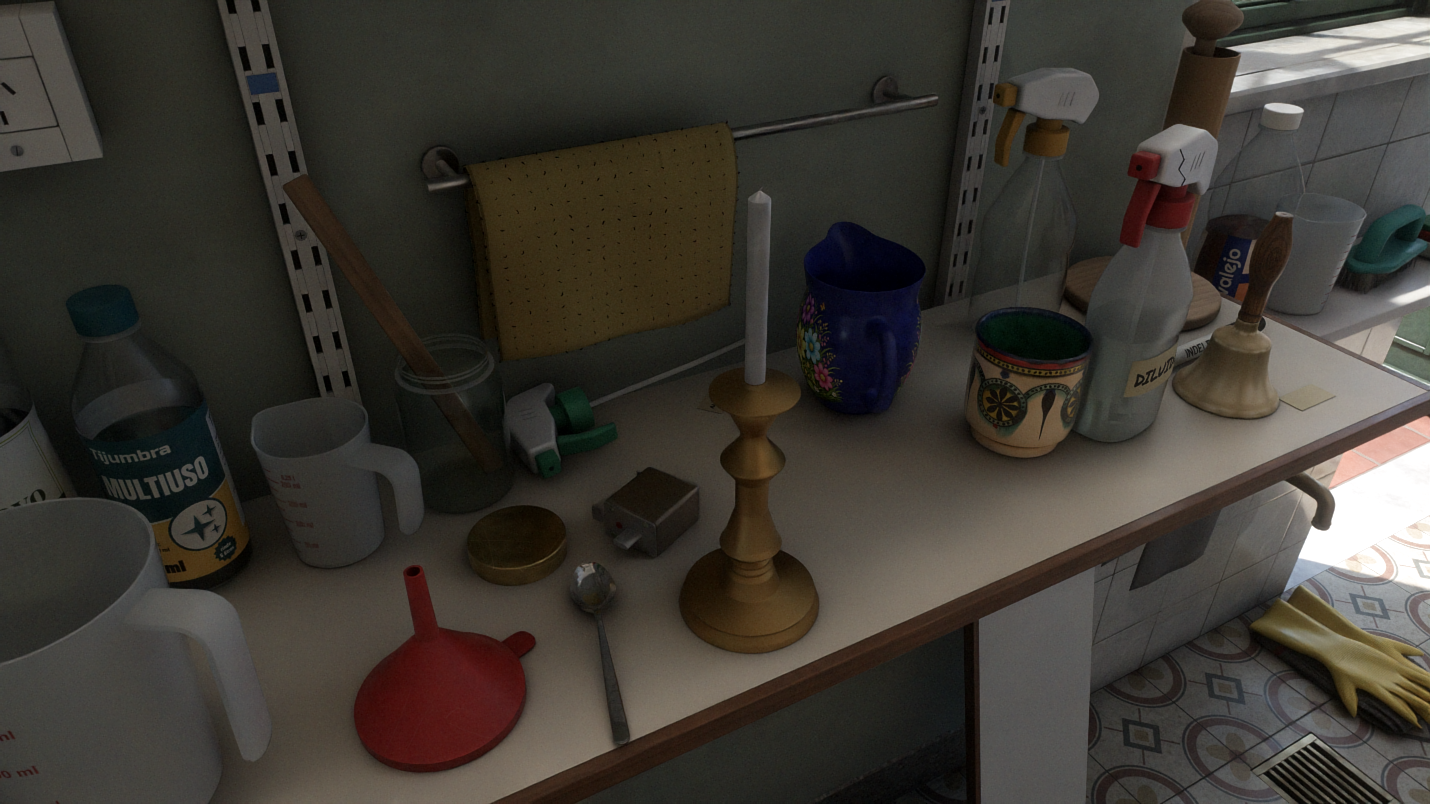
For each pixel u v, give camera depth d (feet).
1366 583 6.057
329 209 1.886
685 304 2.449
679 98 2.412
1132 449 2.481
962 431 2.550
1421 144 4.226
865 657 1.921
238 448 2.298
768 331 2.925
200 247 2.044
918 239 3.041
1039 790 4.343
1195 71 2.746
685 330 2.771
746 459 1.781
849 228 2.660
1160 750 5.025
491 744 1.716
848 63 2.602
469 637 1.798
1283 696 5.317
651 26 2.287
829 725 4.180
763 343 1.677
